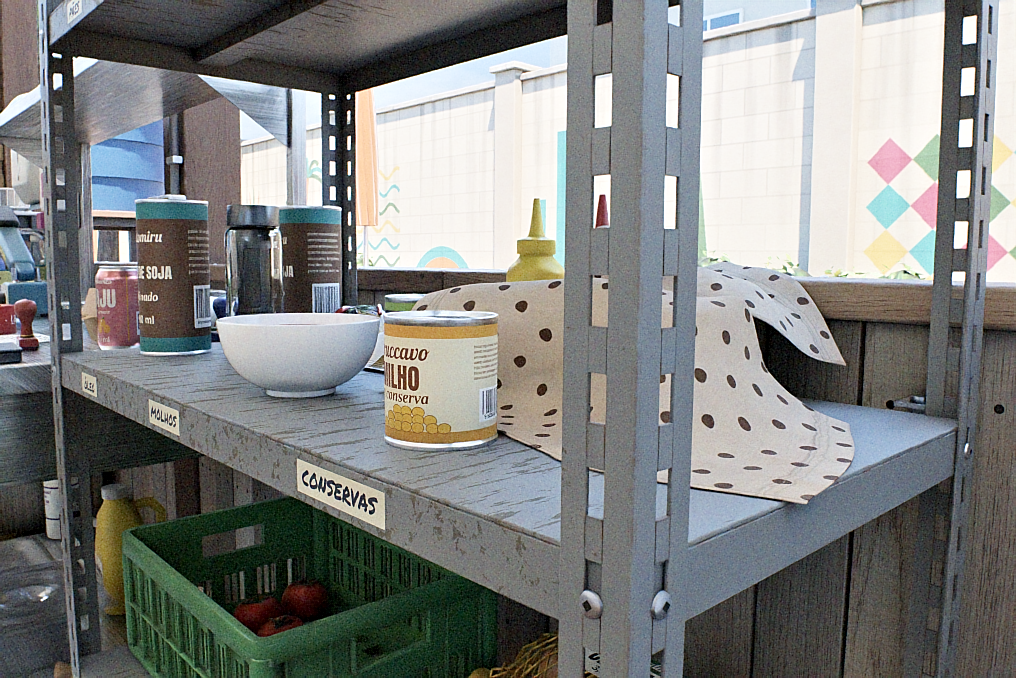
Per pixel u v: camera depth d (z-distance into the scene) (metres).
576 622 0.324
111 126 1.866
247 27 0.922
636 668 0.309
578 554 0.321
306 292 1.036
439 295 0.643
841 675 0.741
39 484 2.223
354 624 0.773
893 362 0.684
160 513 1.743
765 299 0.645
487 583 0.369
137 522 1.683
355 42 1.012
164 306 0.926
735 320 0.541
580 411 0.315
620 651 0.308
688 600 0.336
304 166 1.264
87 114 1.704
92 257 2.164
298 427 0.550
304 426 0.554
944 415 0.602
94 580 1.007
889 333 0.685
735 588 0.362
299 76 1.145
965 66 0.574
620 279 0.296
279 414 0.595
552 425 0.551
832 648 0.739
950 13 0.578
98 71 1.307
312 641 0.742
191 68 1.038
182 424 0.644
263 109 1.220
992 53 0.551
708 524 0.354
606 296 0.577
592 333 0.308
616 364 0.300
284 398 0.663
